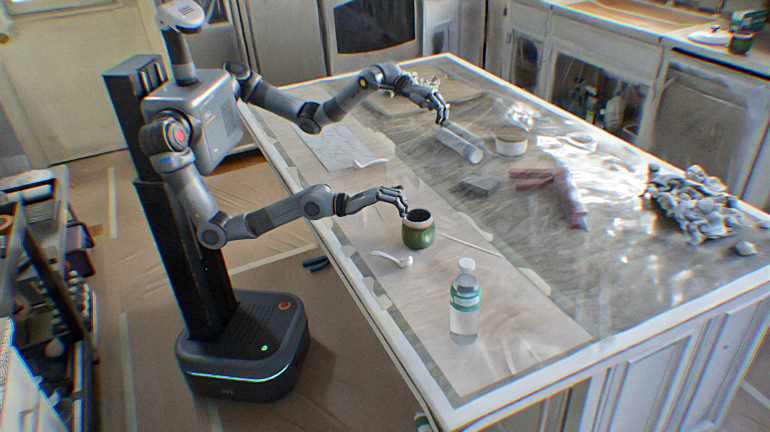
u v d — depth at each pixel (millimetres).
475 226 1503
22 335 2530
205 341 2095
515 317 1208
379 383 2198
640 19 3184
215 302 2075
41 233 2335
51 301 2563
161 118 1462
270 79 3583
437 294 1284
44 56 3618
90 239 3025
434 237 1436
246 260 2915
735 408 2017
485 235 1467
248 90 1778
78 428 1856
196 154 1564
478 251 1411
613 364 1124
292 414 2097
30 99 3707
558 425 1394
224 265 2132
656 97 2996
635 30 2960
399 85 1565
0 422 1118
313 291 2682
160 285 2781
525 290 1279
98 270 2910
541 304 1238
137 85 1550
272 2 3348
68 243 2838
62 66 3692
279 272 2818
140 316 2596
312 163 1861
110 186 3668
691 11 3193
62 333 2274
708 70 2596
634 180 1664
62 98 3788
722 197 1481
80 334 2219
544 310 1221
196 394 2198
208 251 1999
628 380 1317
